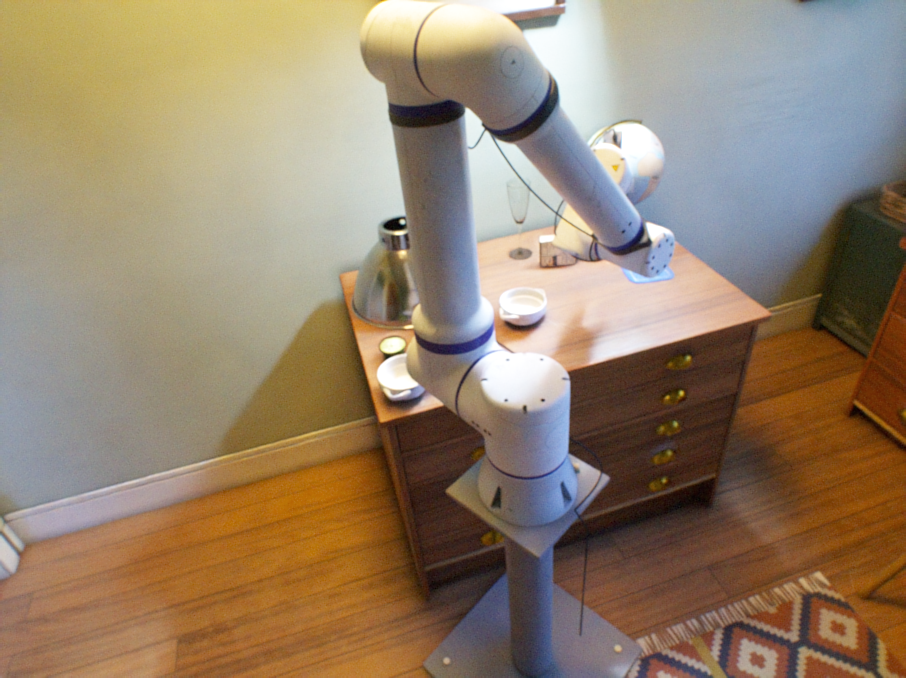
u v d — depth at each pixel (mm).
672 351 1519
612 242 1120
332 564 1958
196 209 1678
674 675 1585
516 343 1523
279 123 1618
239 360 1984
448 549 1707
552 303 1652
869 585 1671
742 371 1647
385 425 1350
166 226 1680
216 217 1707
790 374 2474
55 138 1484
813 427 2233
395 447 1425
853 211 2345
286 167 1687
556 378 1049
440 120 878
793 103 2054
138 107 1500
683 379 1592
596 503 1792
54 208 1571
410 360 1220
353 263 1910
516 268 1820
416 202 963
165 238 1697
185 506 2209
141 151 1557
